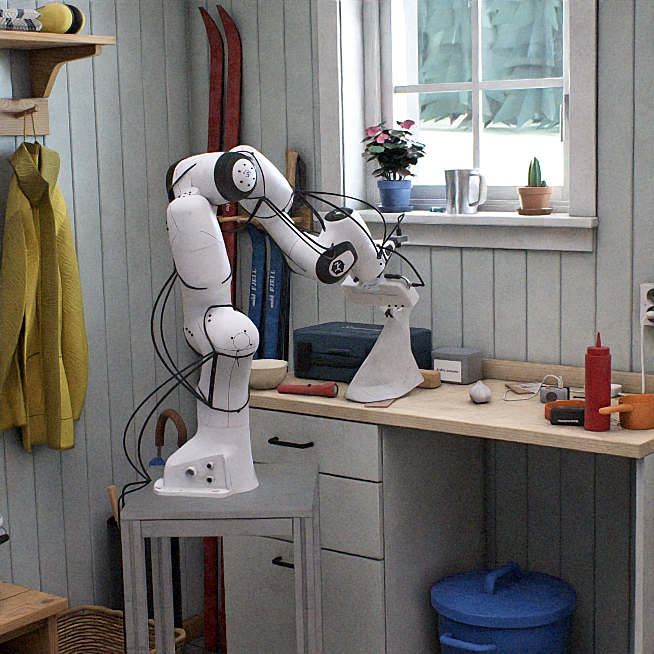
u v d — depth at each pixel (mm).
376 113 3743
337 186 3717
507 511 3536
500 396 3264
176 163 2882
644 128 3169
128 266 3863
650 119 3157
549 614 3146
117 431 3872
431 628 3397
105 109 3750
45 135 3586
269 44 3812
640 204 3200
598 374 2842
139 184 3874
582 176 3268
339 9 3651
